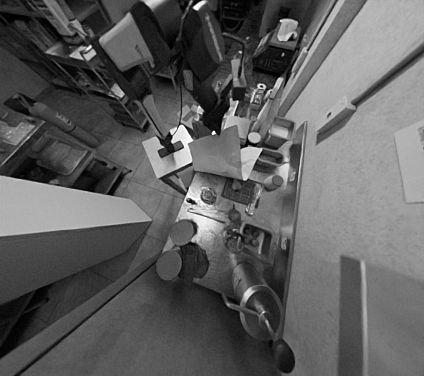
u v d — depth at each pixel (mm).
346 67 458
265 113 567
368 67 361
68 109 1924
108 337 237
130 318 287
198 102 262
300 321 315
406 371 82
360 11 474
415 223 186
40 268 558
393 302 96
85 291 1144
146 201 1430
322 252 320
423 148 201
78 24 915
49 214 553
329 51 618
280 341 214
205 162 531
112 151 1659
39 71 1862
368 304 95
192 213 548
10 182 548
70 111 1909
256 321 293
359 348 90
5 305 941
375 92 316
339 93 452
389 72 281
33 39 1360
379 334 89
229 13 1886
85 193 893
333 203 336
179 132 737
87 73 1633
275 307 303
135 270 463
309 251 361
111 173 1366
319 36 622
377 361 84
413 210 192
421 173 195
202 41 155
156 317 312
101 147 1682
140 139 1723
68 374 176
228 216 502
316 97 608
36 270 547
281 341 214
